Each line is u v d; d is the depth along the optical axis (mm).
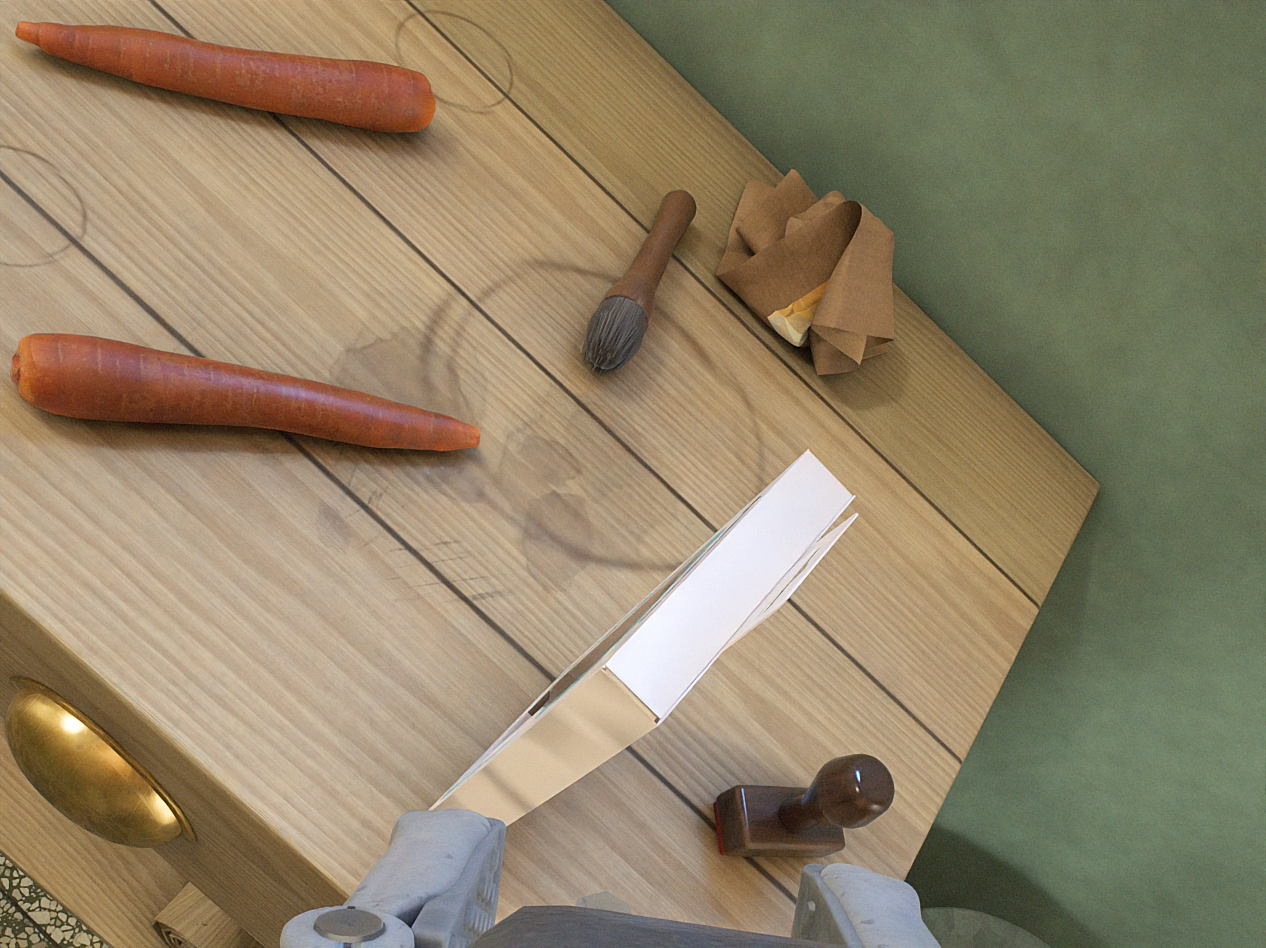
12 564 364
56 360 367
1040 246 572
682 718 453
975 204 576
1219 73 482
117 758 442
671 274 551
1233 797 737
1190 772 743
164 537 389
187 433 408
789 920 439
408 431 429
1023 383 627
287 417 408
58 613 364
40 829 946
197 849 481
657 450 503
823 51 568
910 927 117
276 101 468
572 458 480
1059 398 621
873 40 551
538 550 454
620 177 562
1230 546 622
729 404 534
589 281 525
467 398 468
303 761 380
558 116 559
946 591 549
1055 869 883
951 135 560
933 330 625
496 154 530
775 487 285
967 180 570
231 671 381
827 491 293
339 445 433
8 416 382
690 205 548
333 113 479
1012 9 509
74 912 934
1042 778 824
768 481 525
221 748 370
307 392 410
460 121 528
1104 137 523
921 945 112
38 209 416
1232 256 526
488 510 451
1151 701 723
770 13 570
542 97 560
